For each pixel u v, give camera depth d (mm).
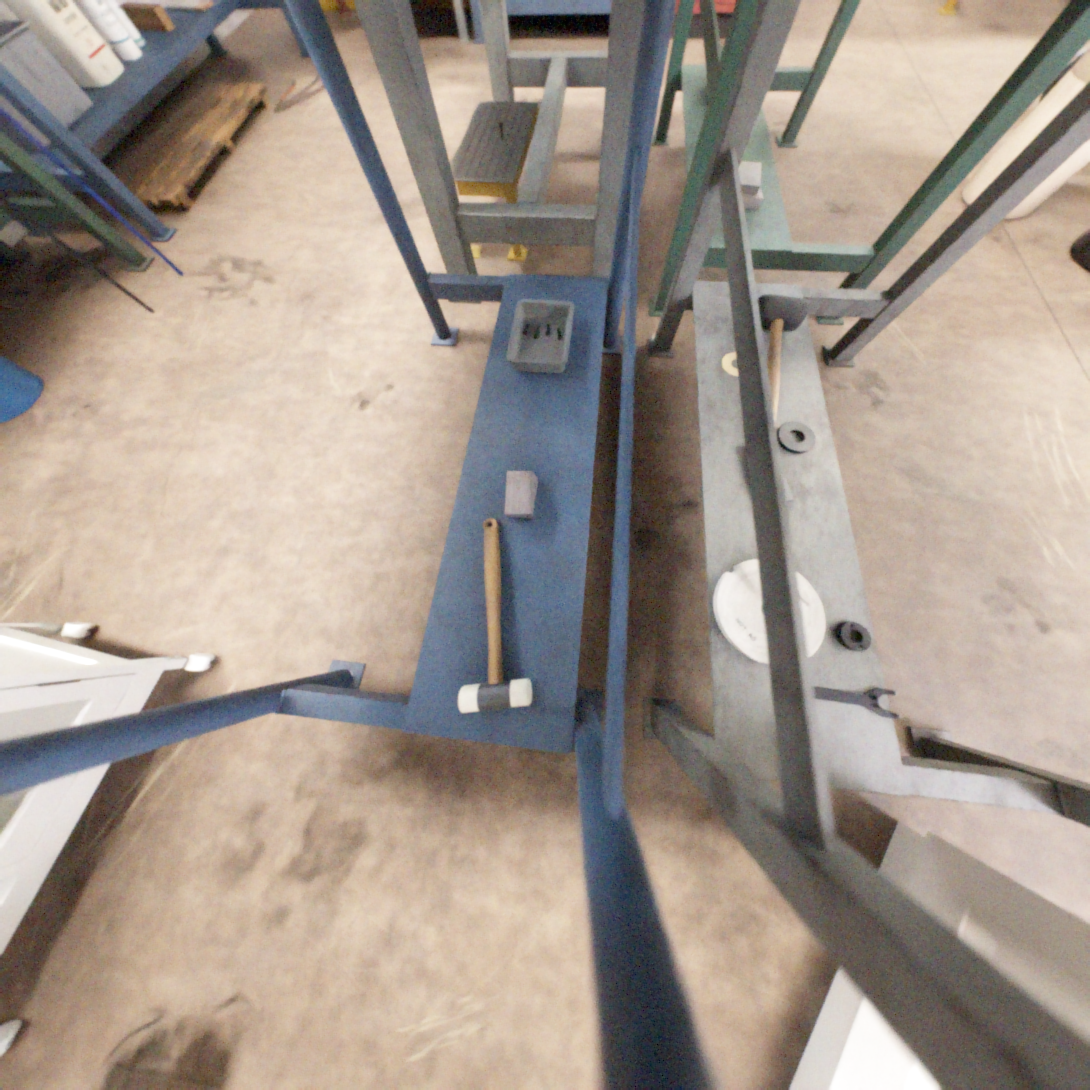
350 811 533
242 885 505
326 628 633
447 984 461
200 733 353
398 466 751
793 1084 418
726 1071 426
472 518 524
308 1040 447
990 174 946
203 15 1285
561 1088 426
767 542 296
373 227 1059
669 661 595
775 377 566
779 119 1207
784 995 448
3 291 1005
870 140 1143
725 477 535
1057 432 730
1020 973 299
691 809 520
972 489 690
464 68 1423
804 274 926
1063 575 625
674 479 719
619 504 303
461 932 479
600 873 176
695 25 1421
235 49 1563
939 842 393
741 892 485
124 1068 443
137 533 714
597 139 1198
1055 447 718
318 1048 444
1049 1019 120
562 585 483
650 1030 105
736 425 569
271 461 766
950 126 1157
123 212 1130
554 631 462
